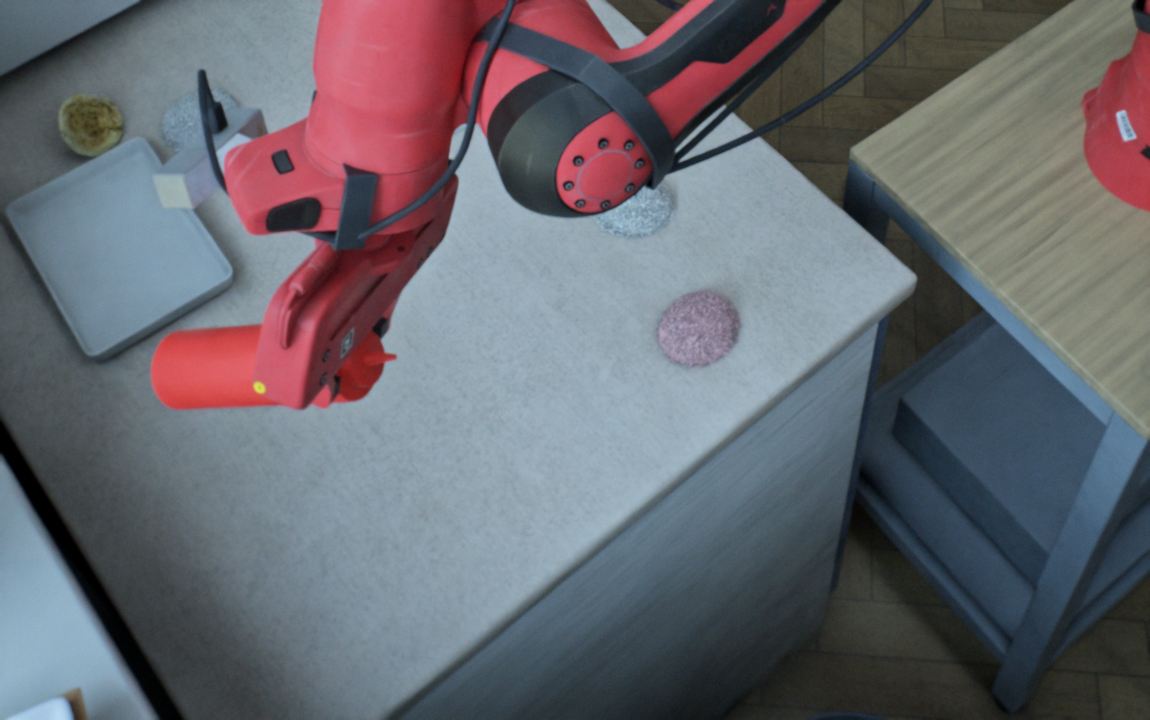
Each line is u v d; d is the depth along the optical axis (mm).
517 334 1349
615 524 1233
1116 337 1374
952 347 2062
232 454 1276
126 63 1565
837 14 2670
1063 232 1450
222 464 1270
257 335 1032
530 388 1313
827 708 1893
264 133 1012
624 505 1242
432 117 892
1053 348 1378
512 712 1337
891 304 1377
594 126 833
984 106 1553
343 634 1175
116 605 1194
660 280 1385
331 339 918
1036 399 1899
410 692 1147
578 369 1325
